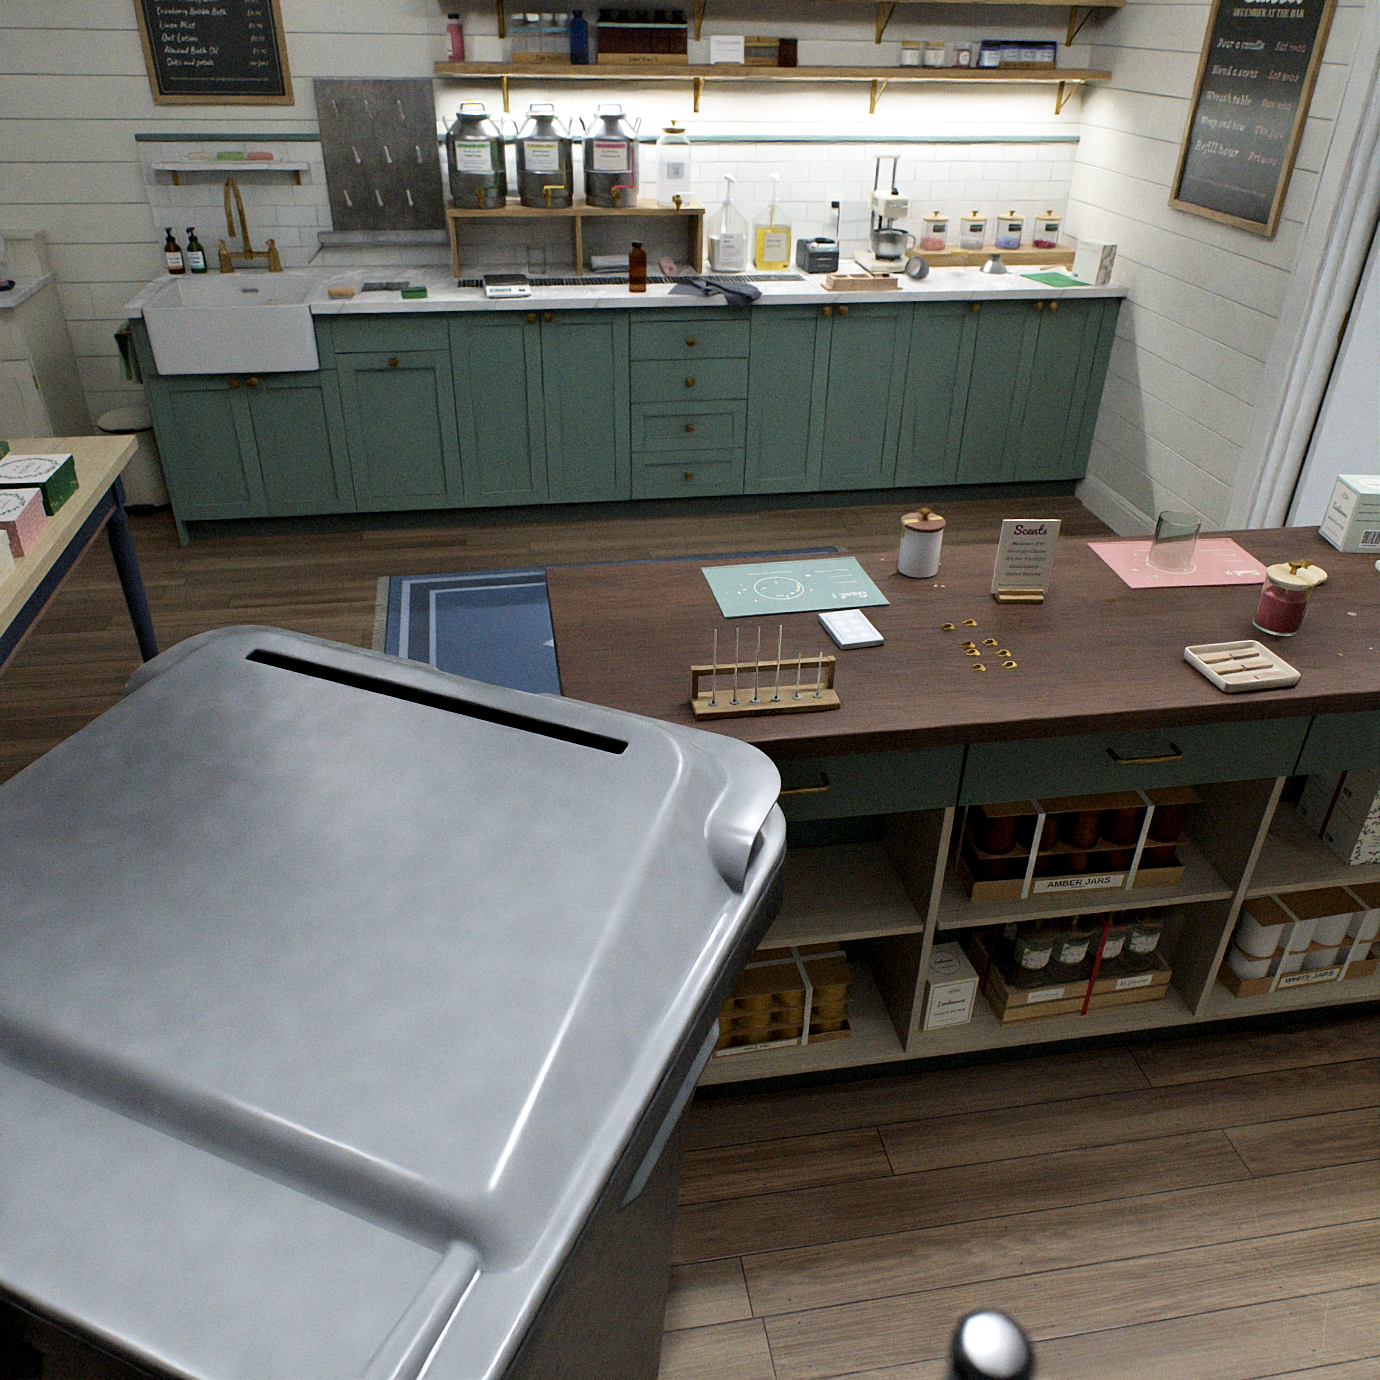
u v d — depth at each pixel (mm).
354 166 4313
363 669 1292
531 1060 887
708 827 1133
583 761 1159
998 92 4600
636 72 4155
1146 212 4278
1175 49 4029
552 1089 874
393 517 4506
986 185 4755
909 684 1776
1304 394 3588
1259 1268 1932
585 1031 920
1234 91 3715
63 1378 869
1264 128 3587
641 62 4252
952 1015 2208
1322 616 2000
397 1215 815
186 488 4251
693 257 4560
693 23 4293
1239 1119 2190
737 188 4597
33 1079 922
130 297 4452
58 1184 842
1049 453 4790
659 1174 1226
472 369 4211
